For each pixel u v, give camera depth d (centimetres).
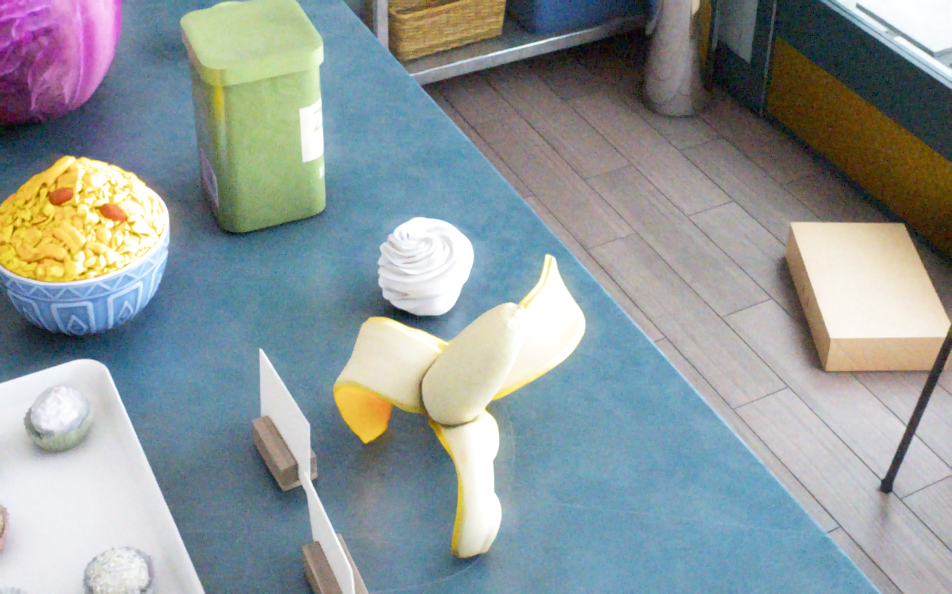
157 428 82.3
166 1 125.5
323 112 111.0
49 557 74.0
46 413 79.0
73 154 105.3
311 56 92.7
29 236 84.7
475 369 69.7
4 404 82.7
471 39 376.4
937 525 265.2
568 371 87.2
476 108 382.3
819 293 306.2
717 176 358.6
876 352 297.0
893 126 335.4
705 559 75.4
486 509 72.2
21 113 103.7
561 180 355.3
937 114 321.2
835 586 74.1
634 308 315.0
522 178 355.6
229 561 74.4
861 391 294.8
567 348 76.0
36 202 86.2
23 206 86.5
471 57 371.9
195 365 86.8
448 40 377.4
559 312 77.3
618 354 88.6
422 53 370.0
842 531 263.4
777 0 364.2
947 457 279.8
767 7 367.2
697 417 84.2
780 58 368.5
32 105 103.0
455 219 99.8
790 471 275.7
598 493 79.0
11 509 76.6
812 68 357.6
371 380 75.8
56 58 101.3
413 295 88.9
